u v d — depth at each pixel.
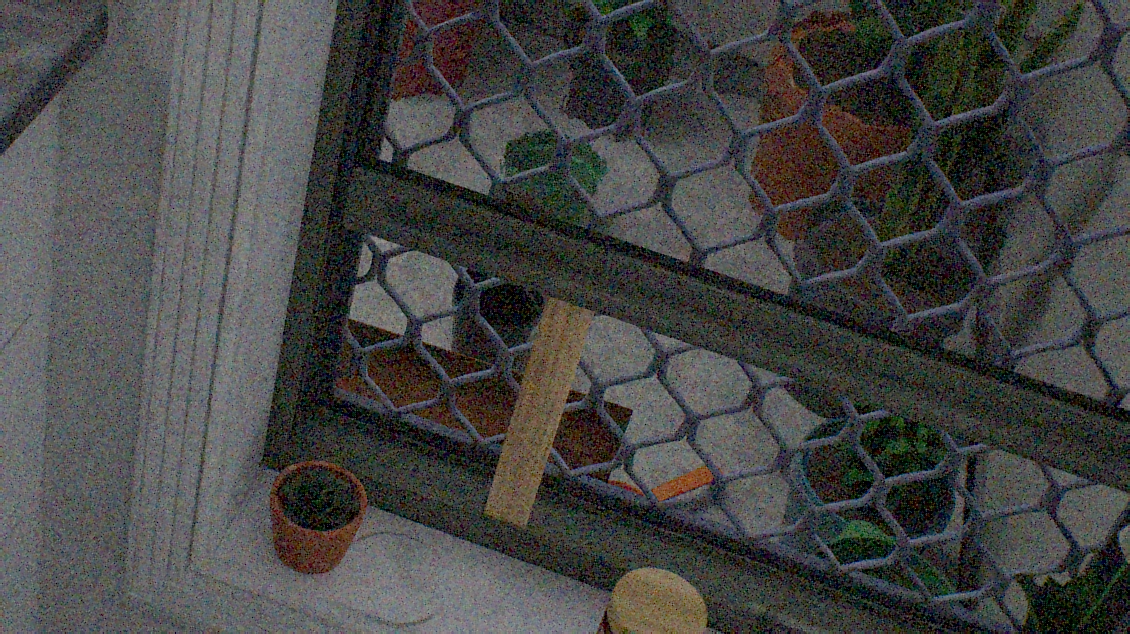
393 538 1.237
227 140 0.960
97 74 0.977
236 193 0.989
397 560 1.222
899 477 1.180
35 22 0.909
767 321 1.058
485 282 1.191
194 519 1.172
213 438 1.113
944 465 1.158
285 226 1.075
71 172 1.027
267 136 0.966
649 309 1.062
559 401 1.150
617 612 1.130
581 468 1.268
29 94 0.876
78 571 1.256
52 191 1.036
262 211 1.000
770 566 1.260
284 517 1.162
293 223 1.096
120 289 1.072
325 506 1.182
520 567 1.236
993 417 1.039
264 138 0.967
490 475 1.283
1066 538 1.162
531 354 1.133
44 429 1.170
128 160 1.008
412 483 1.265
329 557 1.183
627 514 1.274
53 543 1.245
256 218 1.004
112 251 1.055
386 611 1.185
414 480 1.267
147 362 1.077
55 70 0.899
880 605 1.249
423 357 1.245
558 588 1.227
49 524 1.234
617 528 1.265
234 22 0.914
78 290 1.084
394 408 1.291
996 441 1.036
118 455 1.166
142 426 1.113
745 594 1.237
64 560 1.253
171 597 1.213
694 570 1.247
